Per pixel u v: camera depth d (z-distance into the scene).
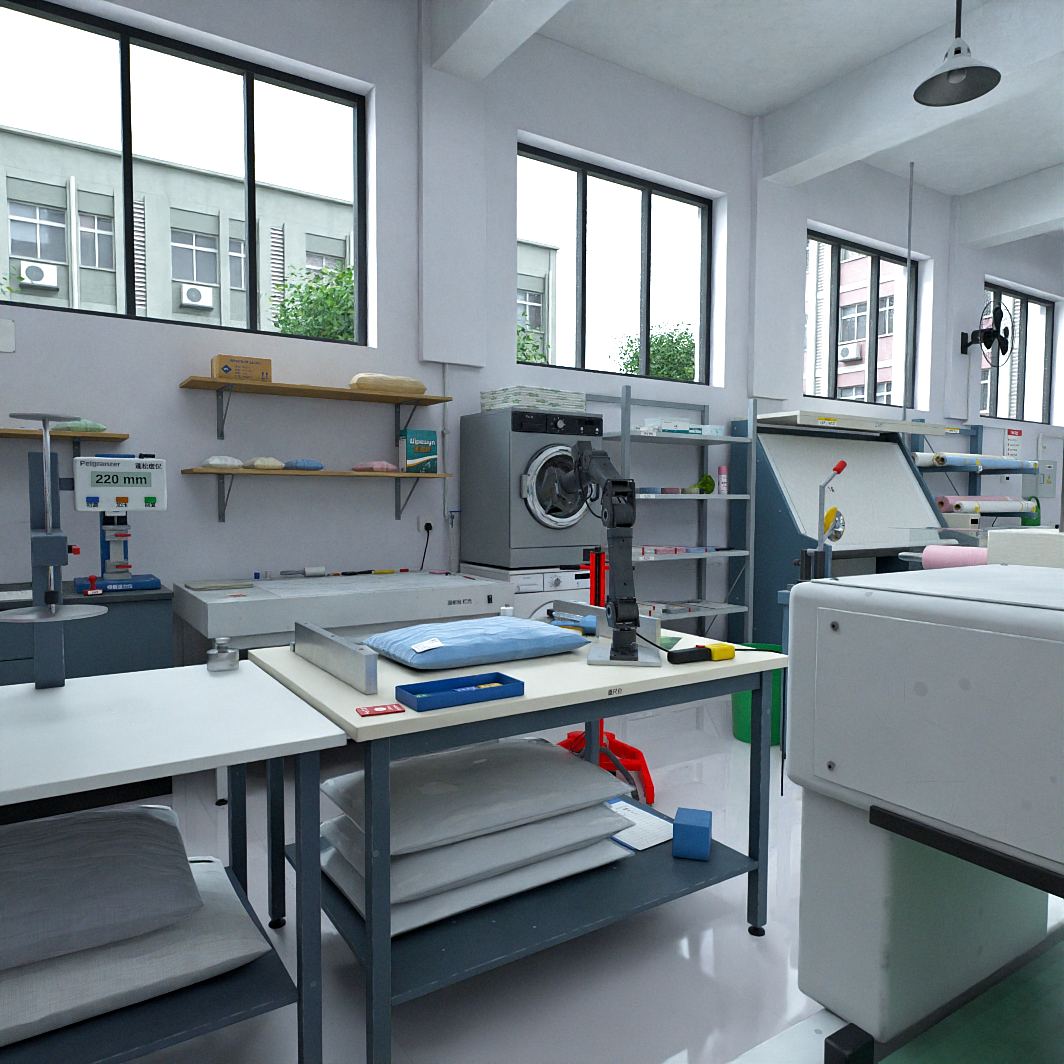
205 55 3.854
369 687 1.726
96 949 1.505
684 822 2.204
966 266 7.340
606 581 5.220
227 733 1.505
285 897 2.401
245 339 3.884
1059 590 0.669
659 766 3.585
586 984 1.981
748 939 2.186
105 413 3.565
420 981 1.637
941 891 0.755
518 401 4.112
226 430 3.855
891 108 4.904
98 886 1.473
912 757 0.649
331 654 1.906
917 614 0.644
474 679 1.787
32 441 3.417
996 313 6.987
